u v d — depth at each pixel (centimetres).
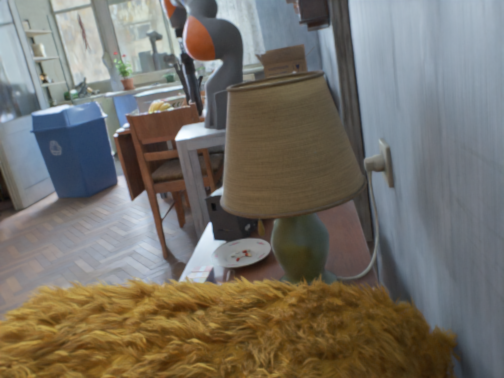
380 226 116.4
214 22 177.1
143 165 239.8
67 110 393.4
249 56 389.5
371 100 100.5
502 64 30.6
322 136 68.0
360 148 213.6
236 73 182.8
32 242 319.0
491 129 34.0
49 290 62.8
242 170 70.2
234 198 72.3
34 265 275.9
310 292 46.8
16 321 50.2
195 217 185.3
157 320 43.4
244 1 386.1
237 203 71.7
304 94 67.0
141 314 45.7
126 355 40.3
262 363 36.9
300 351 38.1
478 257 41.1
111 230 314.0
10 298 236.7
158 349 40.5
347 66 203.1
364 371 38.7
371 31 86.8
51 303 51.2
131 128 230.4
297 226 77.3
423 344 51.5
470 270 44.1
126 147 257.1
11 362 41.6
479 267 41.2
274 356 38.2
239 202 71.3
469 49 36.3
